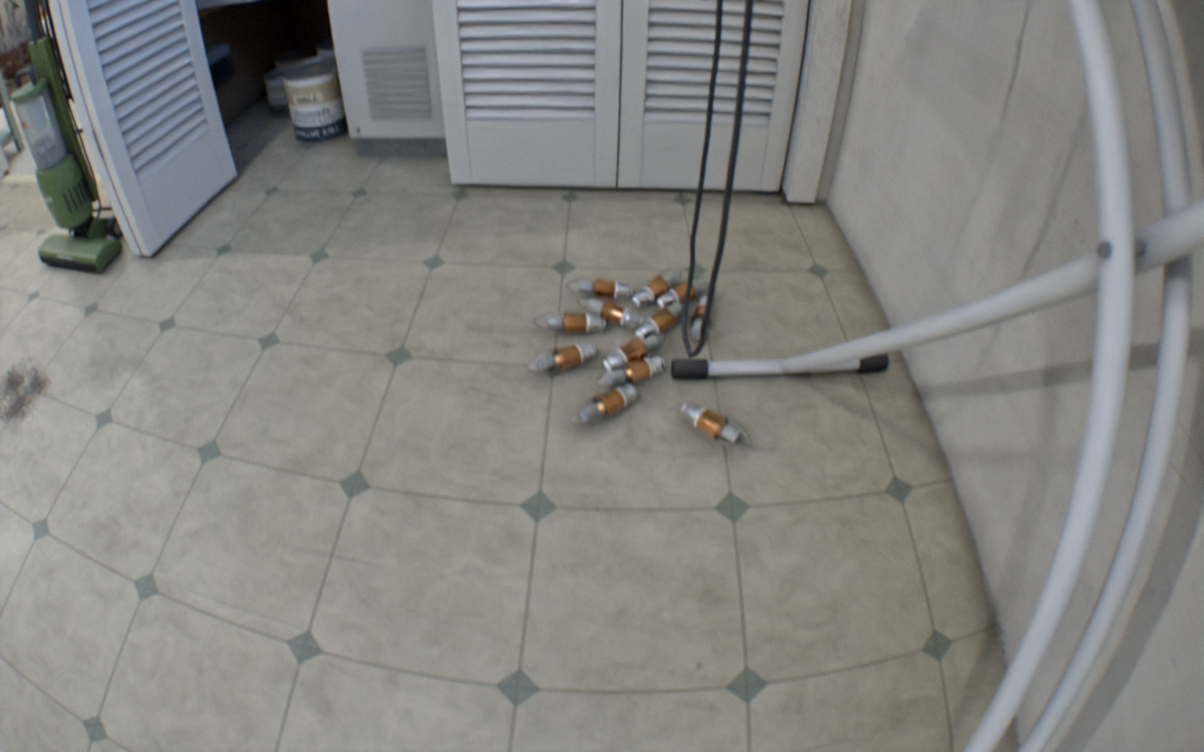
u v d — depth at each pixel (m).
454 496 0.633
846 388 0.741
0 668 0.271
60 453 0.603
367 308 0.924
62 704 0.279
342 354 0.834
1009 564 0.406
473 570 0.548
